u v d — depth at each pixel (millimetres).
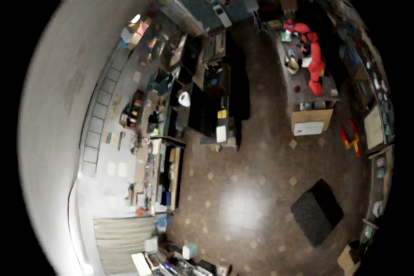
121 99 2332
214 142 1951
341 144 1110
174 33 3652
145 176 2742
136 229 2272
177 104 3489
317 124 1341
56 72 143
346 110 1059
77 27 138
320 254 821
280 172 1789
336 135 1203
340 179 1022
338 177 1060
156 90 2781
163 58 3347
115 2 327
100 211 1690
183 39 3514
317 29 1398
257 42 2565
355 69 604
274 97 2102
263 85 2290
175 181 2913
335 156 1172
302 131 1597
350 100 975
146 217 2682
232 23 3322
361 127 766
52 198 201
